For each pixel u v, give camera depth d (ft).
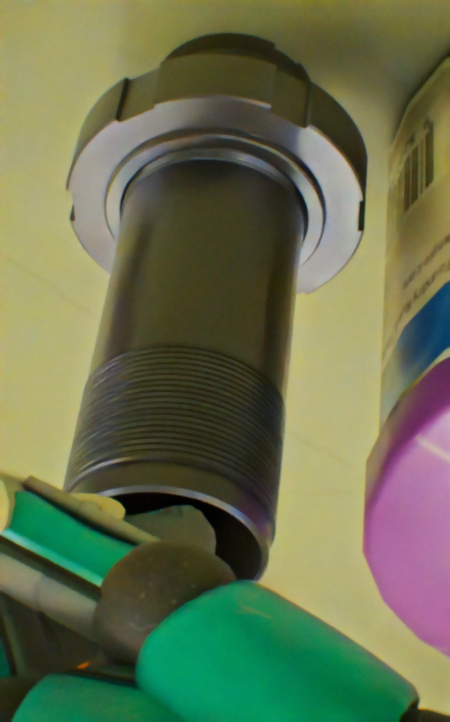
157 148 0.987
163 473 0.802
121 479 0.804
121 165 1.001
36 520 0.555
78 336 1.295
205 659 0.502
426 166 1.018
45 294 1.265
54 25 1.088
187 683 0.501
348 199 1.011
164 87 0.979
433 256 0.946
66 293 1.263
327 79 1.102
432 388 0.854
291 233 0.976
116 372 0.864
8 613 0.575
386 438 0.883
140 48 1.096
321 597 1.509
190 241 0.926
